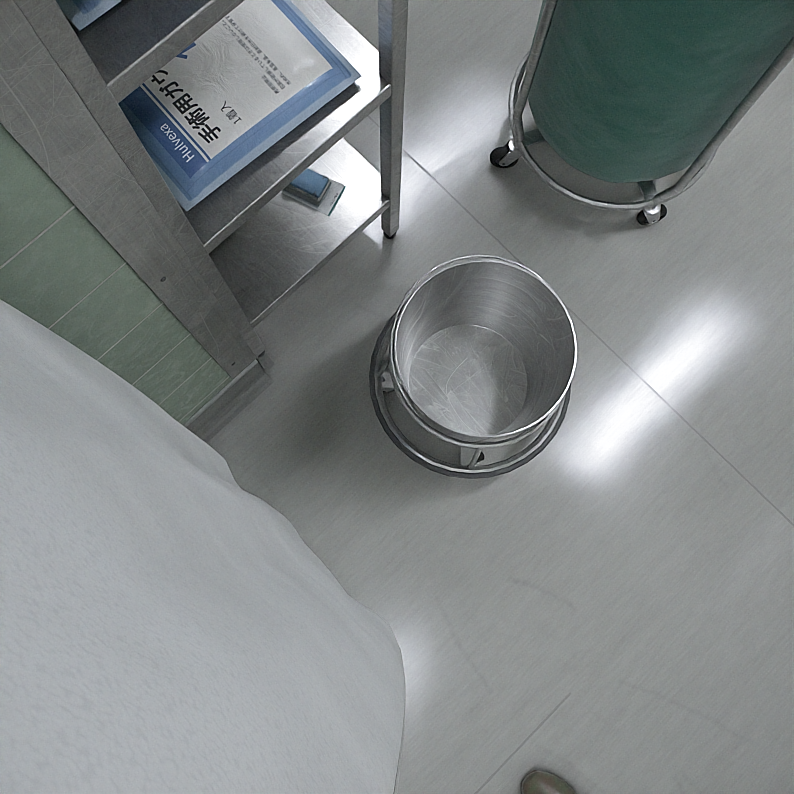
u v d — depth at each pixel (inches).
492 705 59.77
